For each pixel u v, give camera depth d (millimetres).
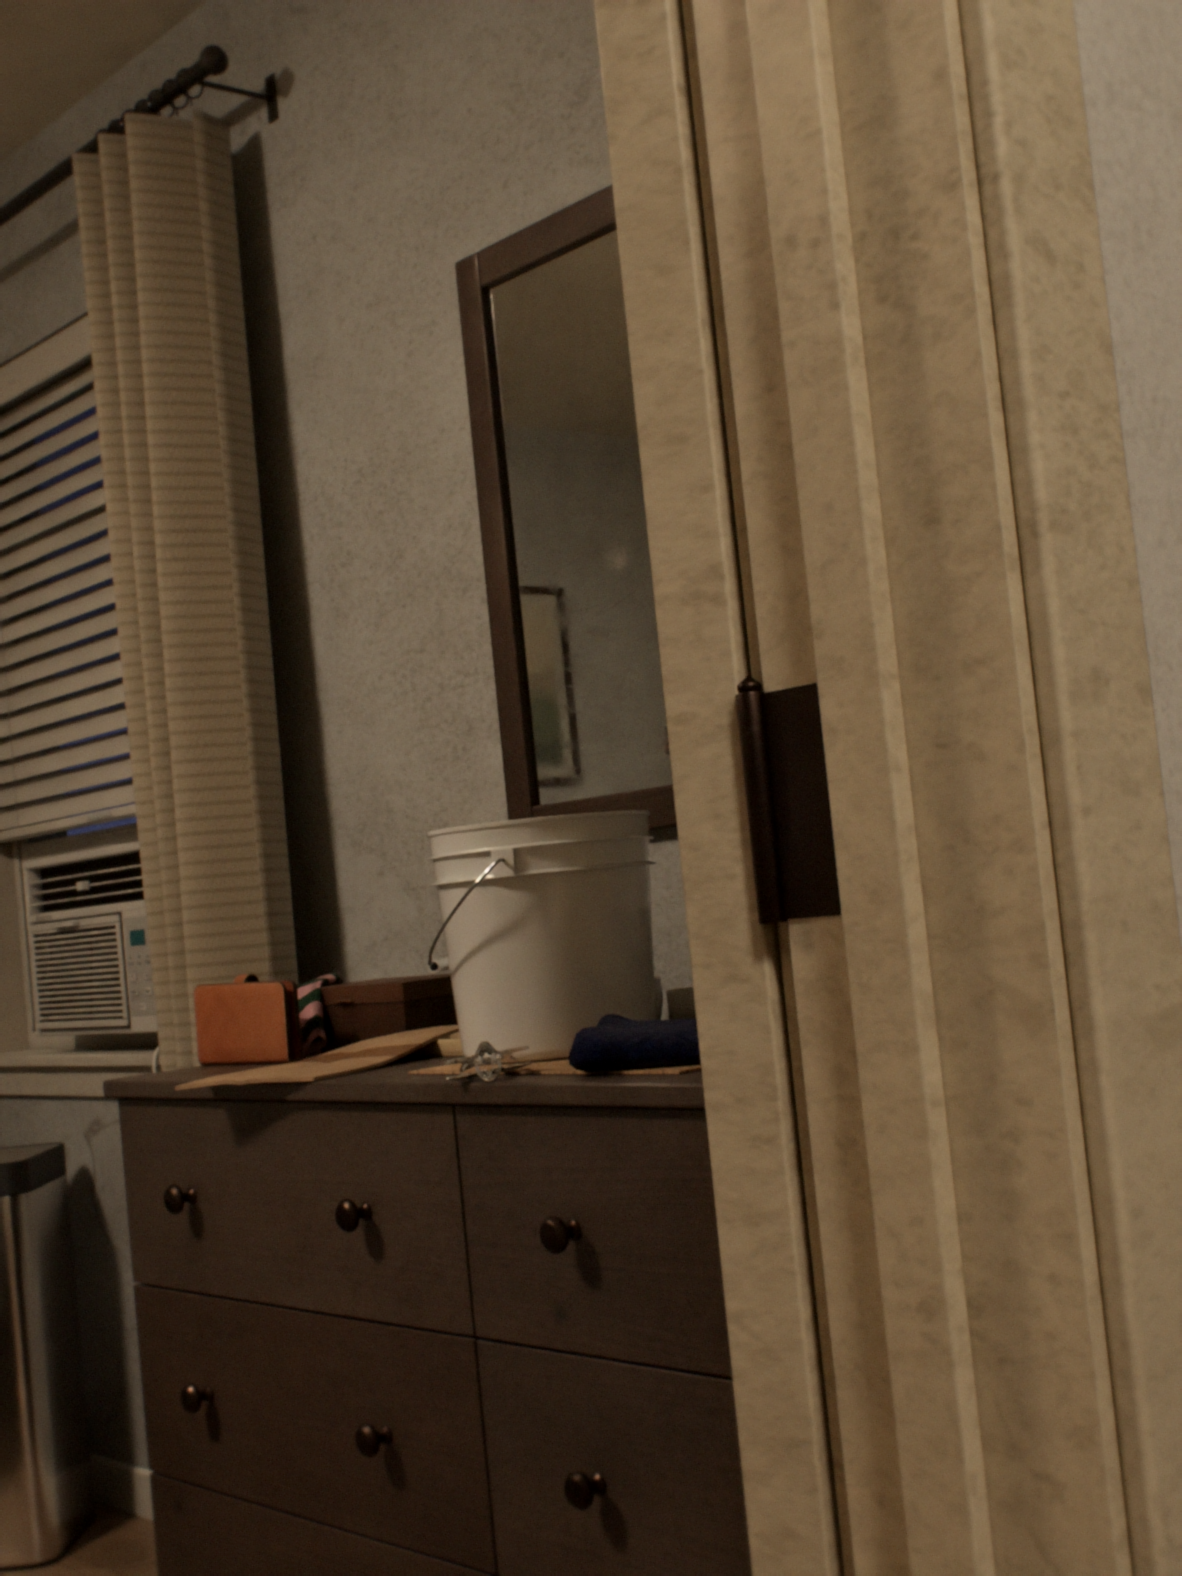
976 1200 703
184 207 2937
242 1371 2263
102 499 3491
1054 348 694
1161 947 698
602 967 2036
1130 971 684
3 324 3672
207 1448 2327
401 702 2793
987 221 692
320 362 2912
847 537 722
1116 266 749
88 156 3042
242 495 2895
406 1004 2434
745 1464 781
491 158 2602
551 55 2507
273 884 2843
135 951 3324
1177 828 736
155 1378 2414
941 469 703
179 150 2942
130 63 3291
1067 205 709
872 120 720
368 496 2834
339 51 2848
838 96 732
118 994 3369
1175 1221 686
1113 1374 671
